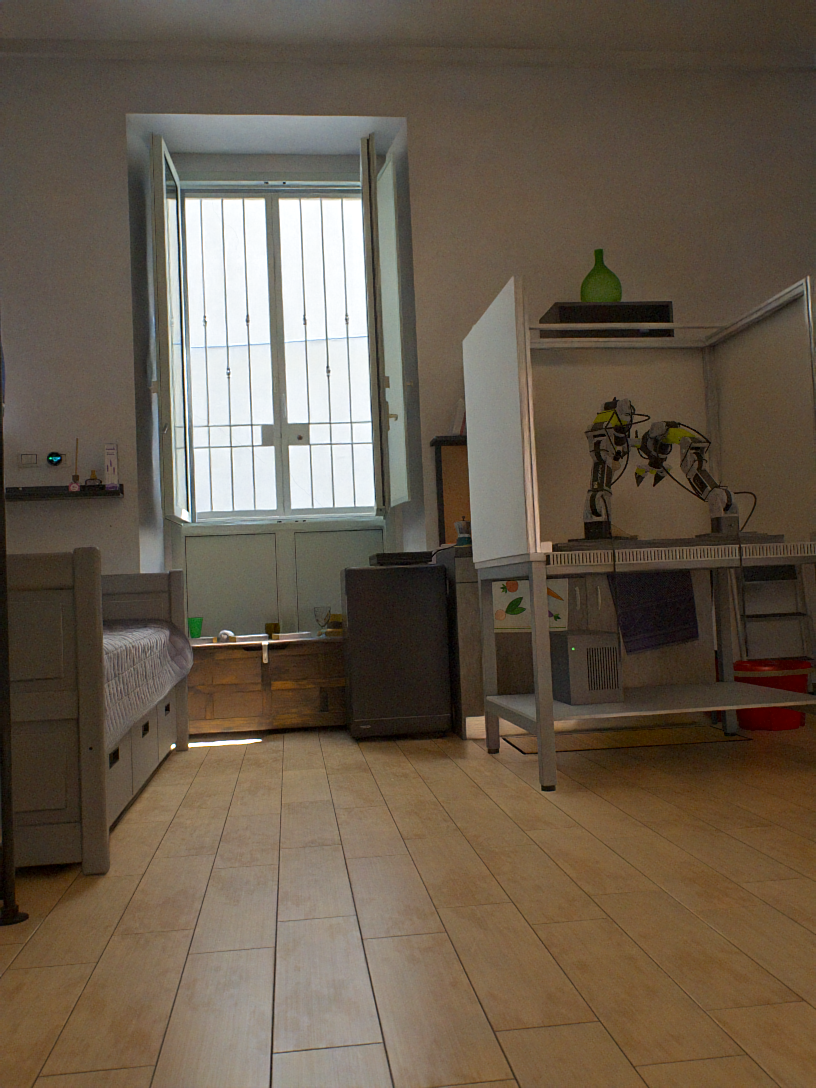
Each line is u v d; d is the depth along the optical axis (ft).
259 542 17.849
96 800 8.245
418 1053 4.789
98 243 16.276
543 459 13.890
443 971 5.807
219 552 17.757
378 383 16.291
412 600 14.946
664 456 12.462
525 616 14.788
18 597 8.315
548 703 10.803
